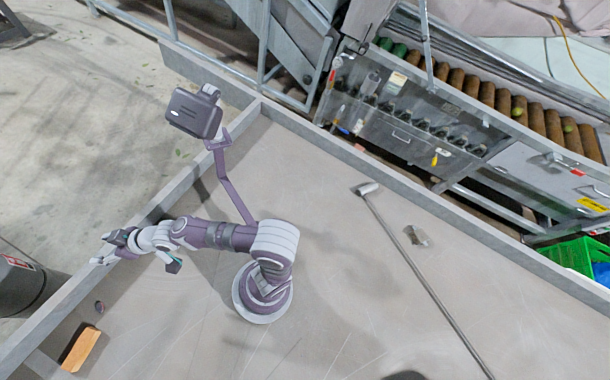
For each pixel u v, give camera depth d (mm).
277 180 906
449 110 1463
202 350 612
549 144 1320
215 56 2337
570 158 1299
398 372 662
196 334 626
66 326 589
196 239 343
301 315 691
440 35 1835
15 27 1943
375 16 1232
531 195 1609
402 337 708
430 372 675
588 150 1635
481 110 1333
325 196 907
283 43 1642
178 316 639
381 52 1383
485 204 1771
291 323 677
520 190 1620
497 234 870
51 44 2038
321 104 1760
